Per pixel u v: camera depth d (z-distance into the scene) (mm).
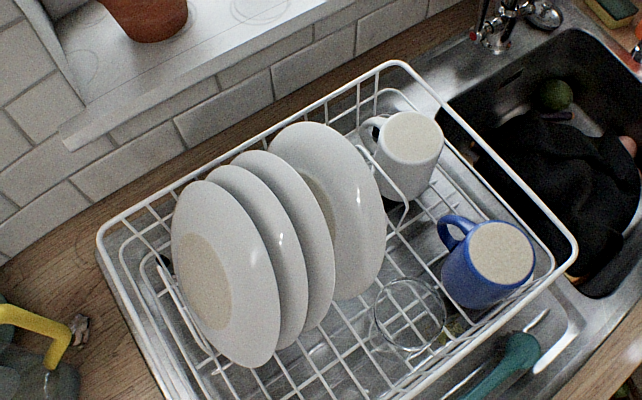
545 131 794
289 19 519
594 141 830
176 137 601
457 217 486
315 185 435
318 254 394
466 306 511
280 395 503
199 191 424
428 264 562
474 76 684
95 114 468
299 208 396
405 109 660
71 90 441
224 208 396
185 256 451
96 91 481
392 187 546
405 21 706
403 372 511
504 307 540
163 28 491
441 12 748
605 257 713
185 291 472
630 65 701
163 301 552
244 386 508
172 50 503
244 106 634
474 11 749
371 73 537
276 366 517
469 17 743
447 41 714
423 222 590
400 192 497
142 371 512
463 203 600
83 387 502
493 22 649
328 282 400
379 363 516
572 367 497
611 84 753
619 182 733
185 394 499
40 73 398
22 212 522
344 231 424
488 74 686
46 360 432
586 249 698
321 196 432
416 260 568
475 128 815
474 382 504
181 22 508
